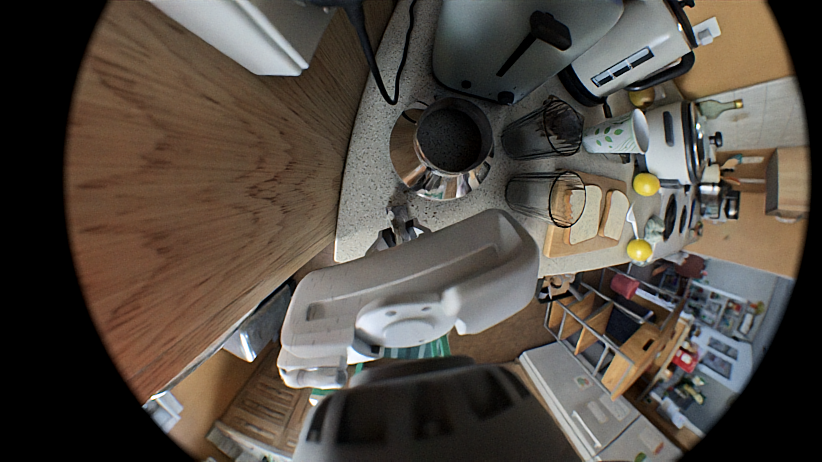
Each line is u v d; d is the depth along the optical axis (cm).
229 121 5.1
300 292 9.6
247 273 6.7
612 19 6.7
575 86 24.7
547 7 7.7
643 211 32.6
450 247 11.1
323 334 6.4
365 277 10.3
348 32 13.3
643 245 26.1
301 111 10.8
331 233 20.5
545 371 97.3
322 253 103.4
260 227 8.2
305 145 12.4
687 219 45.9
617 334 112.3
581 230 24.1
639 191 28.3
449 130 23.4
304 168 12.8
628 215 29.8
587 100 25.4
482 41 12.5
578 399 59.6
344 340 6.2
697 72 16.2
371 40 19.1
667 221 36.1
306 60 5.8
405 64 22.4
